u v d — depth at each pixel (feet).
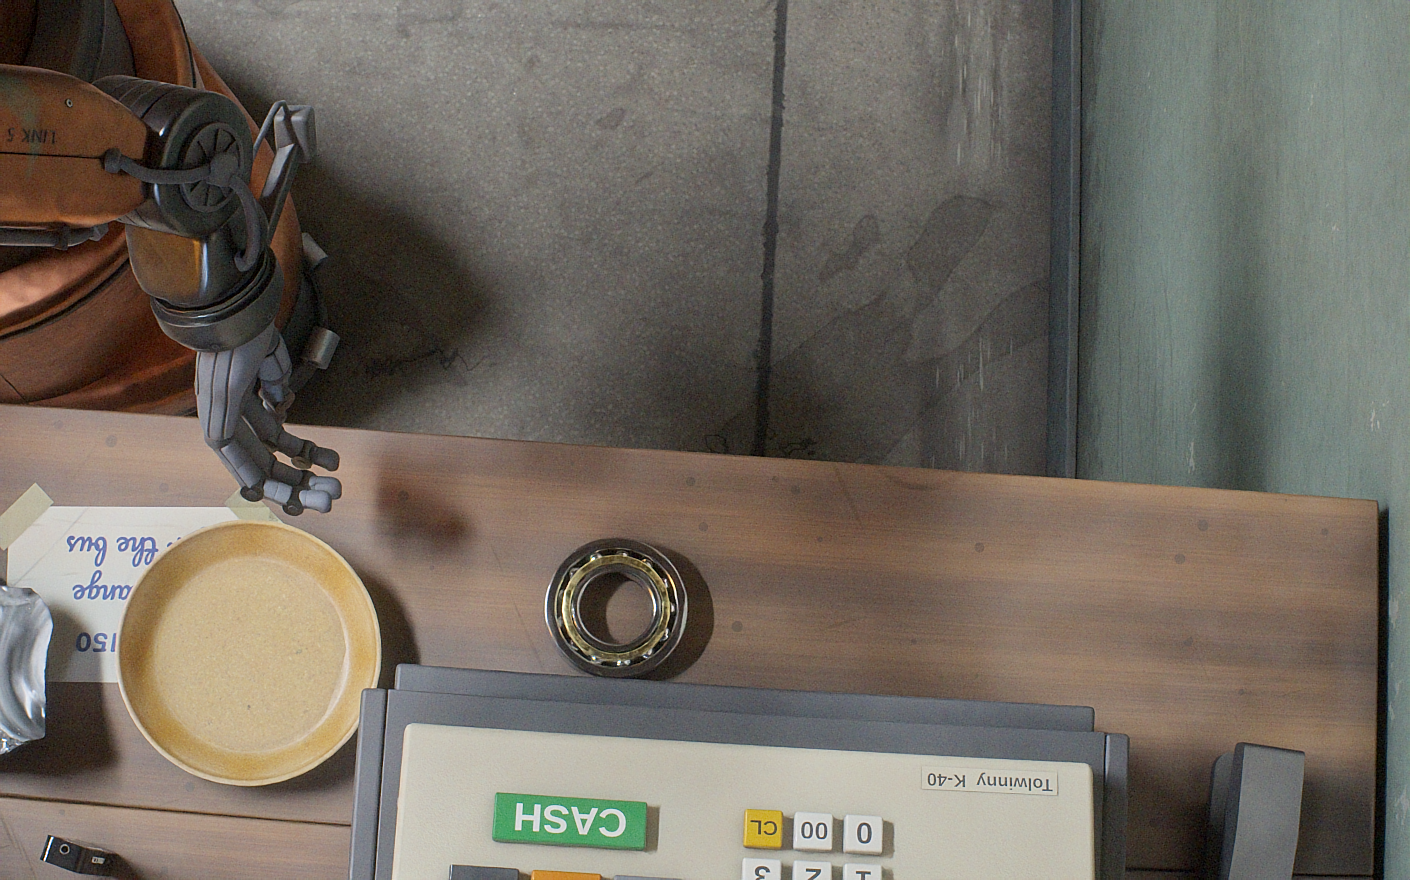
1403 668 4.173
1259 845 3.933
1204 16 5.887
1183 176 6.022
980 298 7.473
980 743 3.782
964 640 4.166
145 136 3.176
